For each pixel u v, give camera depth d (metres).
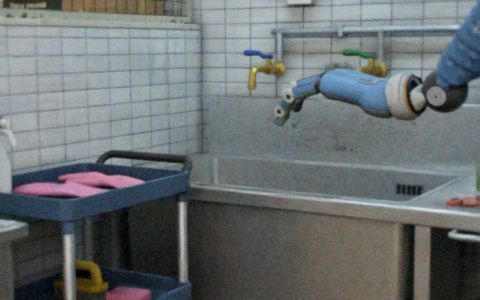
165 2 2.981
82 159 2.434
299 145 2.741
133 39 2.599
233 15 2.840
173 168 2.651
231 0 2.837
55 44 2.310
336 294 2.127
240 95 2.863
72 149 2.396
